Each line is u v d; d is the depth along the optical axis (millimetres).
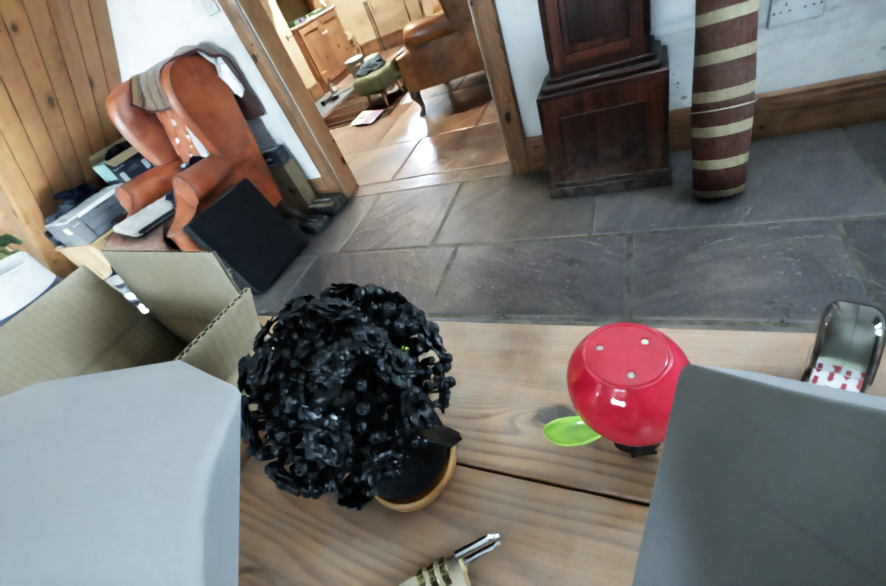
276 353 239
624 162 1628
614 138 1567
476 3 1619
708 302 1189
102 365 491
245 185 2121
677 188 1596
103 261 2662
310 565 298
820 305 1067
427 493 301
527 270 1562
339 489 218
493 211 1943
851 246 1160
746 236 1311
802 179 1401
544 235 1677
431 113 3307
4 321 482
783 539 51
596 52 1437
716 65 1246
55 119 2302
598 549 245
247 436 217
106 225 2587
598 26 1377
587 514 260
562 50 1468
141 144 2340
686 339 321
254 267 2105
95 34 2243
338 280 1987
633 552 238
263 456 208
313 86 5200
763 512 54
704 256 1312
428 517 293
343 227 2386
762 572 54
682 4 1432
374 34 6223
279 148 2439
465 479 304
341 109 4457
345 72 5801
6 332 424
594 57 1450
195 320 471
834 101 1469
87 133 2554
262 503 351
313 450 191
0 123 2041
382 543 292
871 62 1379
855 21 1322
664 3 1446
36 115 2188
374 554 288
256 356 220
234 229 2052
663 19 1478
